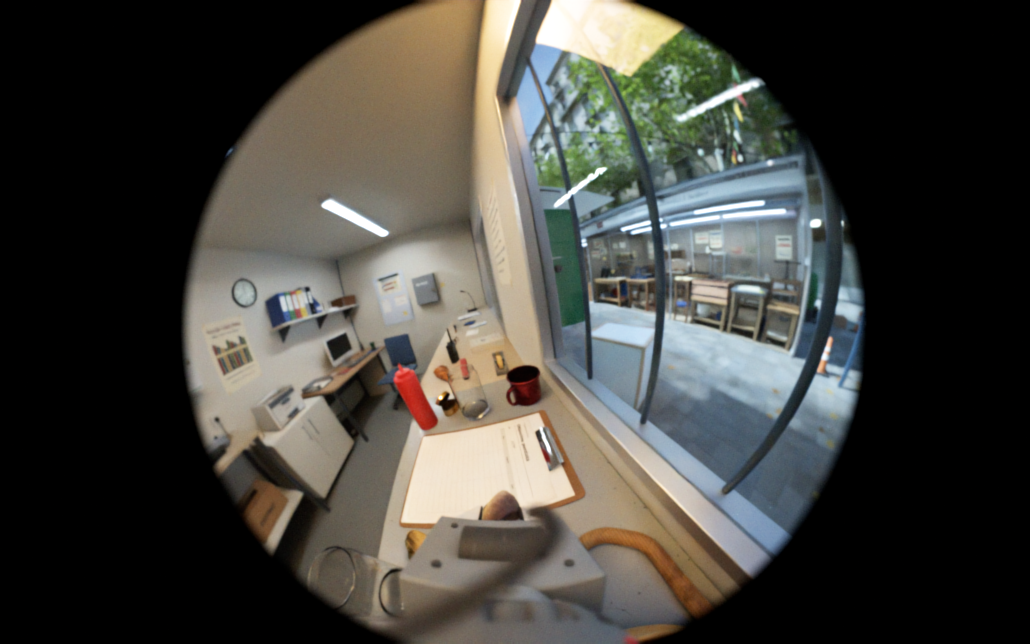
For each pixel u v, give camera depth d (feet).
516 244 1.553
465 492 0.721
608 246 17.596
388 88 0.832
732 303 5.852
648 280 11.916
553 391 1.543
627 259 18.736
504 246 2.027
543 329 1.483
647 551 0.272
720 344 5.837
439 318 9.039
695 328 8.061
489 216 2.523
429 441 1.104
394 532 0.437
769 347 3.953
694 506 0.275
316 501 1.474
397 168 2.823
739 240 8.023
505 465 0.887
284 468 1.185
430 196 4.816
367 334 7.959
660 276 0.508
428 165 3.190
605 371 4.872
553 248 1.902
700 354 5.788
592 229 15.186
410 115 1.527
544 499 0.652
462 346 3.893
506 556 0.185
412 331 8.749
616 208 10.299
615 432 0.729
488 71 0.733
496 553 0.189
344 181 2.269
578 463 0.832
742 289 5.125
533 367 1.539
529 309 1.690
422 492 0.698
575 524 0.507
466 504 0.650
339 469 2.820
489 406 1.481
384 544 0.357
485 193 2.417
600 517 0.509
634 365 4.024
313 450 2.286
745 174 2.701
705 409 3.413
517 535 0.234
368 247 6.953
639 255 19.167
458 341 4.264
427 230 7.749
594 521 0.498
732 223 8.074
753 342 4.818
